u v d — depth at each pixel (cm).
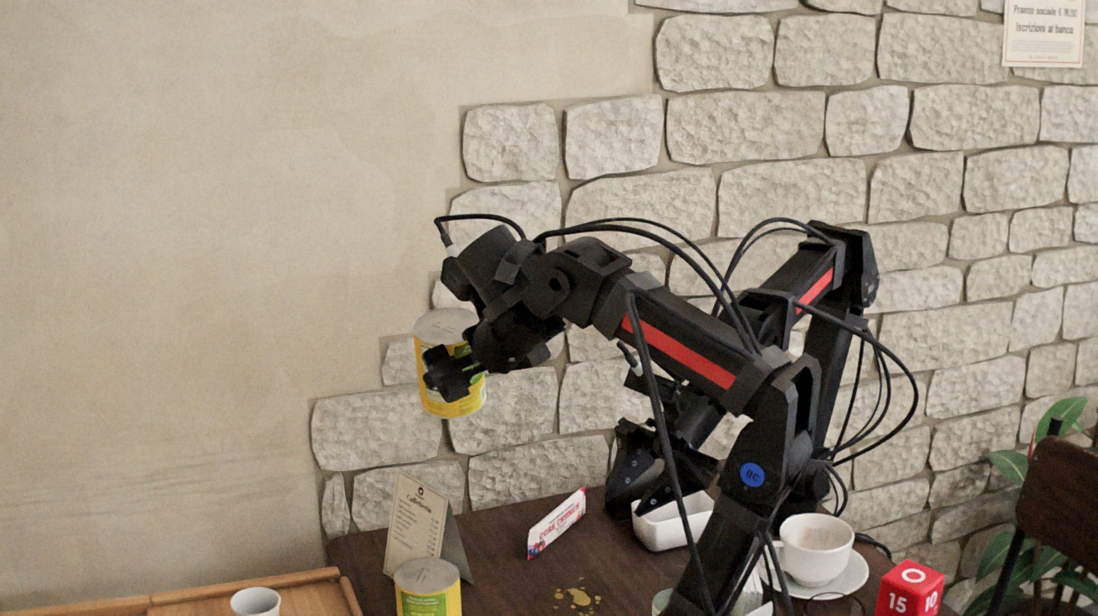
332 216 152.8
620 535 160.4
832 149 177.7
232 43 140.4
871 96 176.9
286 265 152.5
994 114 187.4
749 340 105.8
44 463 147.8
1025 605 221.6
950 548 218.5
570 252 109.0
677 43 161.9
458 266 121.4
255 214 148.7
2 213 135.6
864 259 149.1
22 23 129.1
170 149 141.7
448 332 127.9
